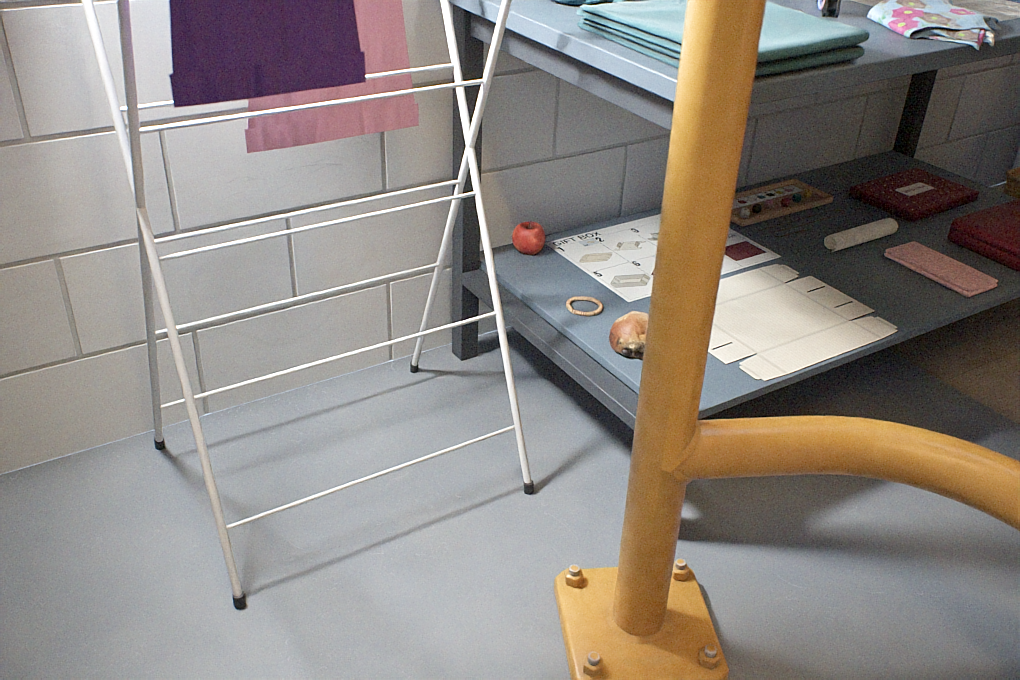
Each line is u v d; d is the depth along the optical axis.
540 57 1.607
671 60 1.336
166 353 1.838
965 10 1.568
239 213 1.785
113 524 1.673
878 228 2.178
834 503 1.787
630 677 1.398
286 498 1.744
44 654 1.438
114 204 1.656
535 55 1.618
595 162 2.191
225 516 1.699
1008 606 1.588
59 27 1.488
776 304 1.924
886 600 1.588
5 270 1.611
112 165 1.624
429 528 1.691
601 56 1.402
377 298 2.041
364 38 1.572
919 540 1.712
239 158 1.736
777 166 2.535
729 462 1.287
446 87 1.501
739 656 1.478
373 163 1.886
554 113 2.070
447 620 1.516
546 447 1.897
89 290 1.702
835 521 1.746
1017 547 1.707
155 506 1.715
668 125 1.378
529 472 1.767
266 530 1.673
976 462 1.261
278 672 1.423
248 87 1.169
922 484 1.295
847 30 1.361
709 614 1.547
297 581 1.575
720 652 1.442
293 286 1.922
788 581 1.615
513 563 1.626
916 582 1.625
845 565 1.652
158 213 1.704
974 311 1.953
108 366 1.787
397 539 1.665
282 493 1.755
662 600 1.424
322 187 1.851
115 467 1.801
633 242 2.145
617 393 1.674
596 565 1.629
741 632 1.518
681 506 1.339
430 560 1.625
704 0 0.974
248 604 1.530
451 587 1.575
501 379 2.094
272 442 1.880
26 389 1.725
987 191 2.469
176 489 1.755
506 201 2.106
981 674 1.469
